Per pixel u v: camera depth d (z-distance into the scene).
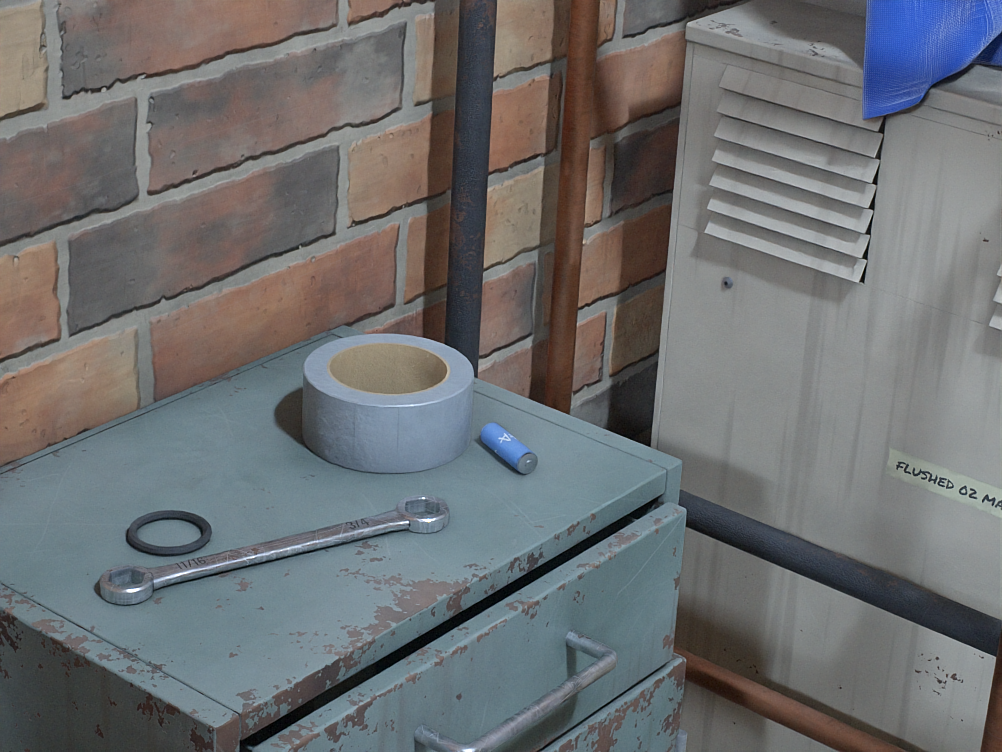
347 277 1.612
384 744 1.246
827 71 1.658
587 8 1.676
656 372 1.997
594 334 1.896
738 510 1.845
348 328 1.615
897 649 1.785
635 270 1.916
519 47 1.688
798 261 1.720
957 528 1.713
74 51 1.342
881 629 1.789
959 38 1.601
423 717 1.269
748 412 1.808
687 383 1.839
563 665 1.375
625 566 1.398
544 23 1.704
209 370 1.526
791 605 1.840
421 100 1.616
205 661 1.211
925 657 1.770
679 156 1.774
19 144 1.331
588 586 1.369
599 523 1.396
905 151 1.641
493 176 1.713
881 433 1.731
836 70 1.653
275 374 1.539
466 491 1.401
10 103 1.316
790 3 1.790
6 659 1.261
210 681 1.194
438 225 1.678
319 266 1.584
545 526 1.366
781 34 1.710
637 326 1.947
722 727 1.930
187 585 1.281
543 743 1.385
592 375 1.914
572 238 1.755
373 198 1.607
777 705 1.766
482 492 1.401
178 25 1.403
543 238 1.792
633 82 1.824
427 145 1.638
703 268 1.792
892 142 1.646
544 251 1.799
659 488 1.442
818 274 1.723
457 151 1.605
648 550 1.414
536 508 1.386
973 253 1.631
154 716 1.187
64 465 1.404
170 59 1.407
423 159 1.639
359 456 1.412
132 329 1.455
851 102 1.656
